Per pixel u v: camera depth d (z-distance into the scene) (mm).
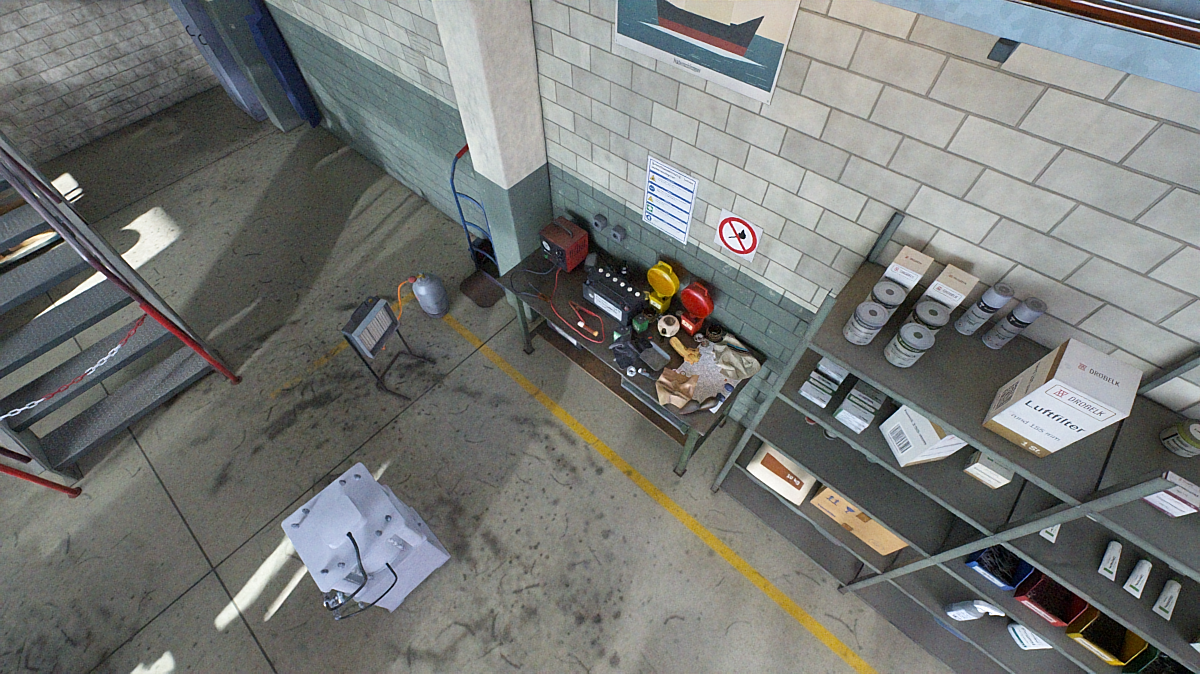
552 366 3802
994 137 1444
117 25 5345
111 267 3200
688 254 2710
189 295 4349
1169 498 1364
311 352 3963
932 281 1852
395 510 2399
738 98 1921
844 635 2764
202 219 4895
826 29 1565
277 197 5034
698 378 2724
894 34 1452
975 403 1604
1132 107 1217
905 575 2423
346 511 2347
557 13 2269
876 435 1955
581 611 2880
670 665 2719
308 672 2767
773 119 1877
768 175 2047
